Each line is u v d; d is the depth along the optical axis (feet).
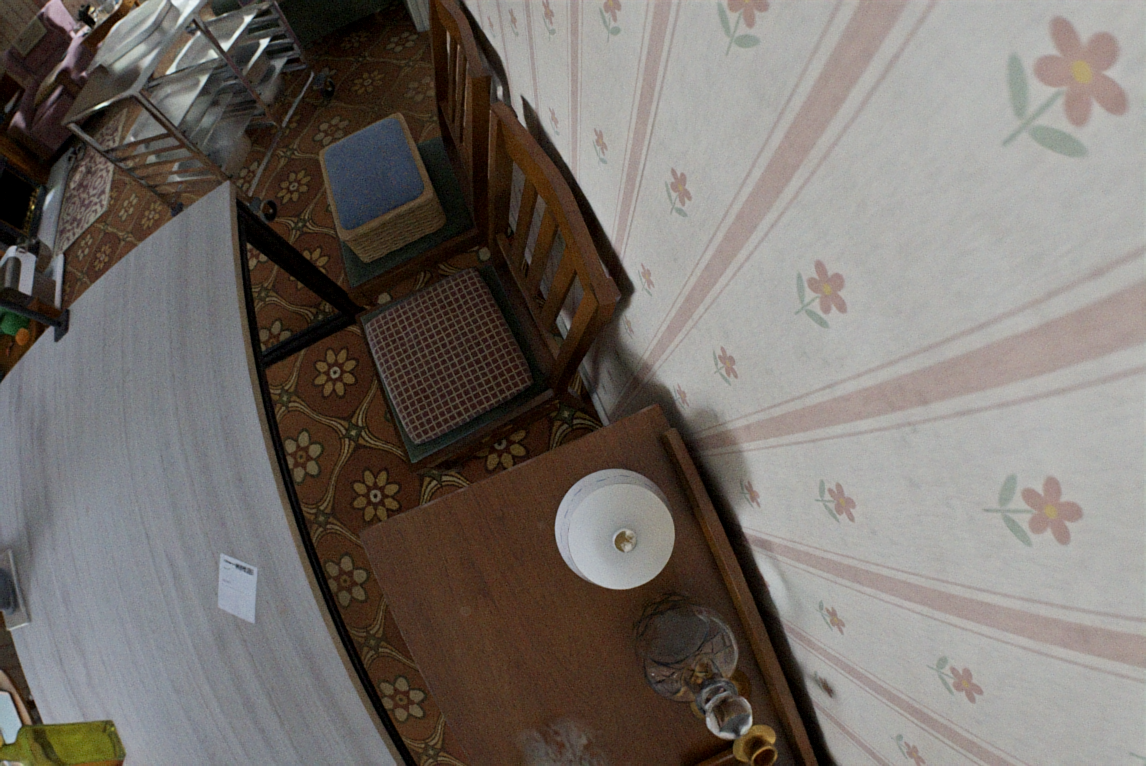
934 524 0.605
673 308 1.502
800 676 1.562
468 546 1.822
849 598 0.987
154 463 1.828
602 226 1.867
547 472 1.876
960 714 0.560
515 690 1.692
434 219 3.329
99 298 2.051
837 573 1.021
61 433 1.874
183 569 1.719
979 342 0.424
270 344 4.931
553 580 1.788
